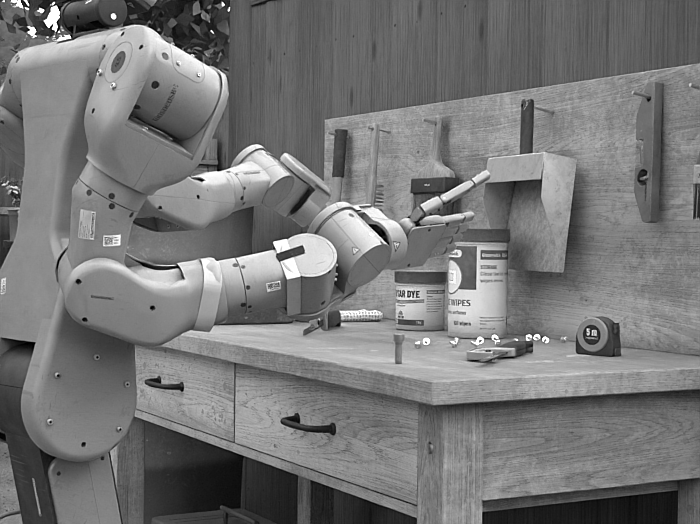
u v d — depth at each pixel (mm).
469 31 2990
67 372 1704
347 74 3491
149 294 1649
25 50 1903
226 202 2283
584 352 2234
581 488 1997
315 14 3640
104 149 1593
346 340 2483
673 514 2412
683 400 2095
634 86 2379
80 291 1620
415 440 1924
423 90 3159
